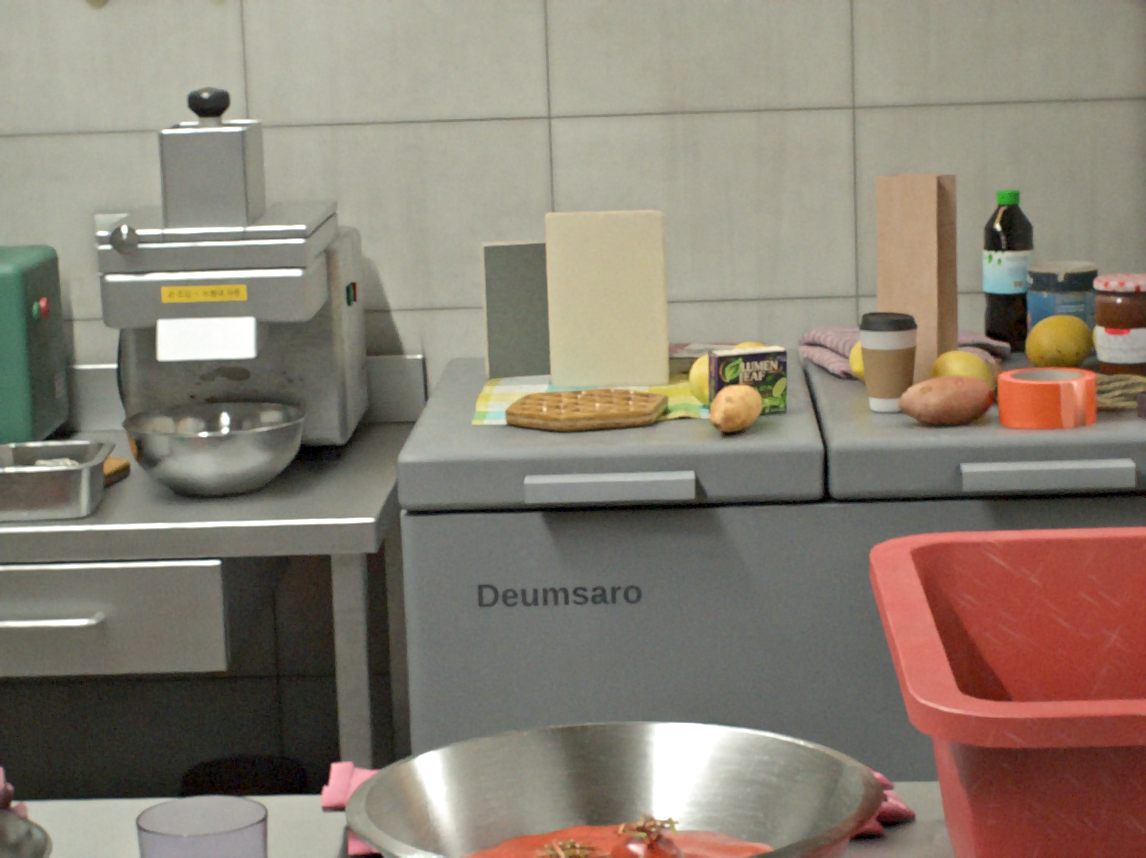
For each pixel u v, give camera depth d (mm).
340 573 3310
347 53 3826
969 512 3098
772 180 3833
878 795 1814
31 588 3293
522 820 1968
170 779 4008
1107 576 2109
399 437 3782
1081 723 1648
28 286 3643
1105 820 1693
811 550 3112
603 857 1887
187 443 3356
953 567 2113
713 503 3127
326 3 3815
